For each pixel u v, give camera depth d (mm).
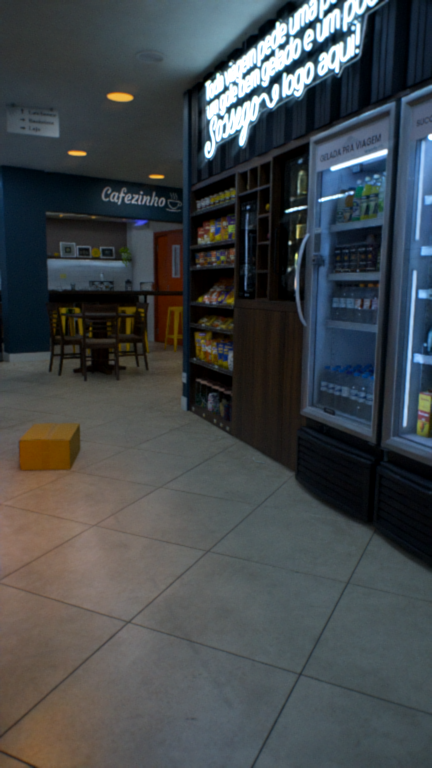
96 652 1800
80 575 2277
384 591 2190
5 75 4601
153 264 11733
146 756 1405
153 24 3672
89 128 6123
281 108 3484
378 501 2658
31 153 7323
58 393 6093
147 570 2324
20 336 8528
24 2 3407
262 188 3781
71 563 2375
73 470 3567
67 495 3141
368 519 2748
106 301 11751
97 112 5553
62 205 8628
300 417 3468
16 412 5164
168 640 1866
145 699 1598
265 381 3867
